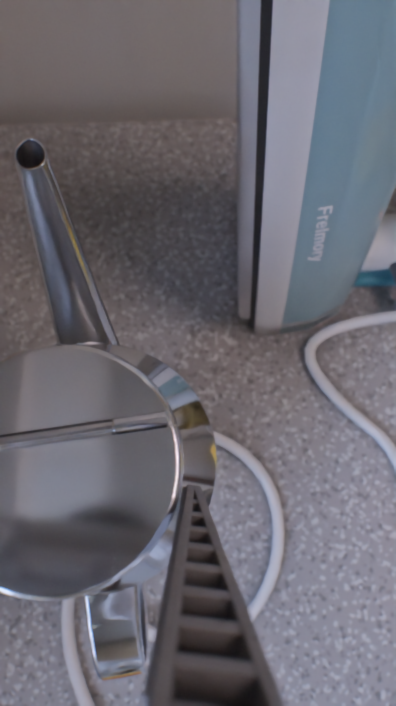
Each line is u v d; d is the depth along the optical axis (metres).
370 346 0.331
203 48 0.365
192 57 0.372
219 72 0.384
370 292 0.343
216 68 0.381
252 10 0.148
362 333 0.334
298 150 0.191
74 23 0.347
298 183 0.205
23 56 0.373
